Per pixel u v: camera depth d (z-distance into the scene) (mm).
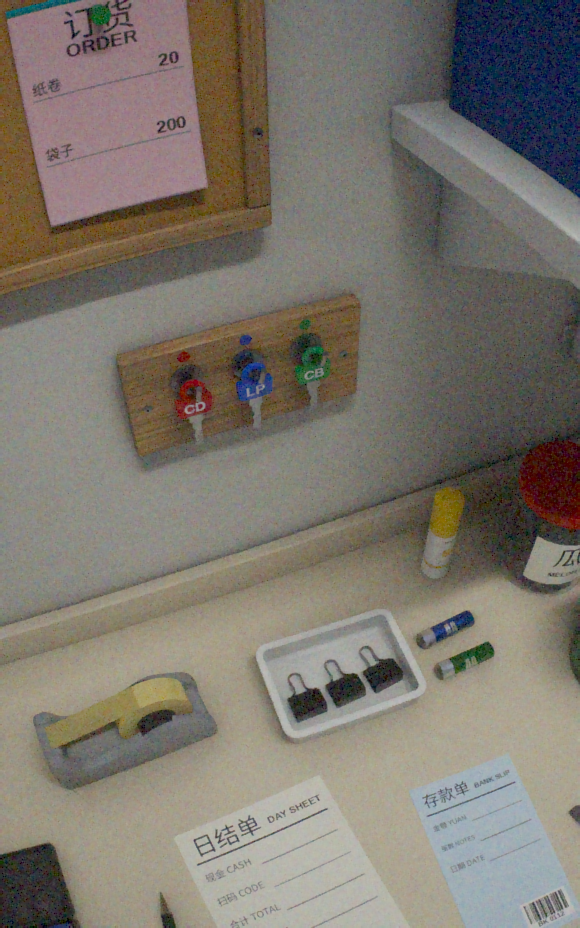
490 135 372
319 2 343
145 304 437
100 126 339
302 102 383
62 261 379
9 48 293
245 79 347
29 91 312
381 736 555
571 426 714
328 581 658
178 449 529
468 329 560
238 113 364
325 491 627
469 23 349
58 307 414
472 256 452
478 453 678
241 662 604
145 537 578
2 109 313
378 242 471
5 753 541
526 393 645
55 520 528
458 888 464
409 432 617
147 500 551
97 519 544
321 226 447
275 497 606
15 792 518
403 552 677
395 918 451
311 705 558
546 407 673
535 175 338
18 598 569
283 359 492
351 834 499
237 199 401
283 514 626
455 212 453
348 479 628
